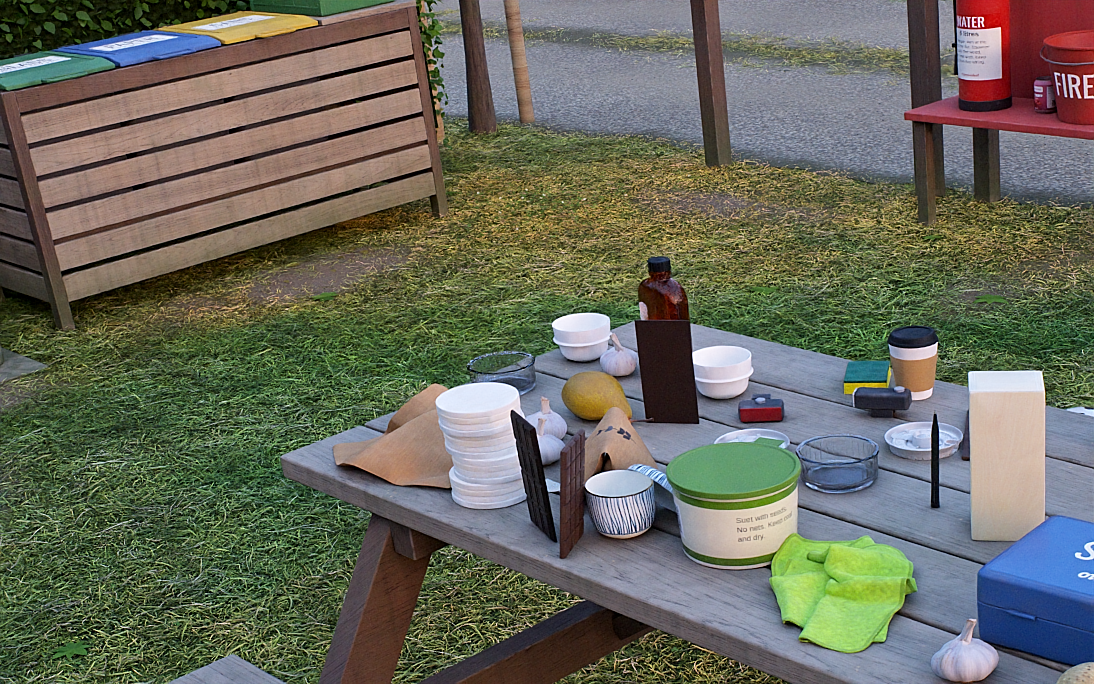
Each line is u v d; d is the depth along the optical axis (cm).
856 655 177.3
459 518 218.1
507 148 709.5
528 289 528.4
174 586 358.2
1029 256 508.5
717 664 308.4
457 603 340.2
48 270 524.9
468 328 494.6
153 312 543.7
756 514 194.1
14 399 479.2
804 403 242.7
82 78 517.6
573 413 243.1
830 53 833.9
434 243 586.1
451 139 730.0
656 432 238.0
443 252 575.1
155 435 440.2
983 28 516.4
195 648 333.4
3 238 540.6
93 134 524.9
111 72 523.1
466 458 217.9
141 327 530.6
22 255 534.8
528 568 207.8
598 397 240.3
